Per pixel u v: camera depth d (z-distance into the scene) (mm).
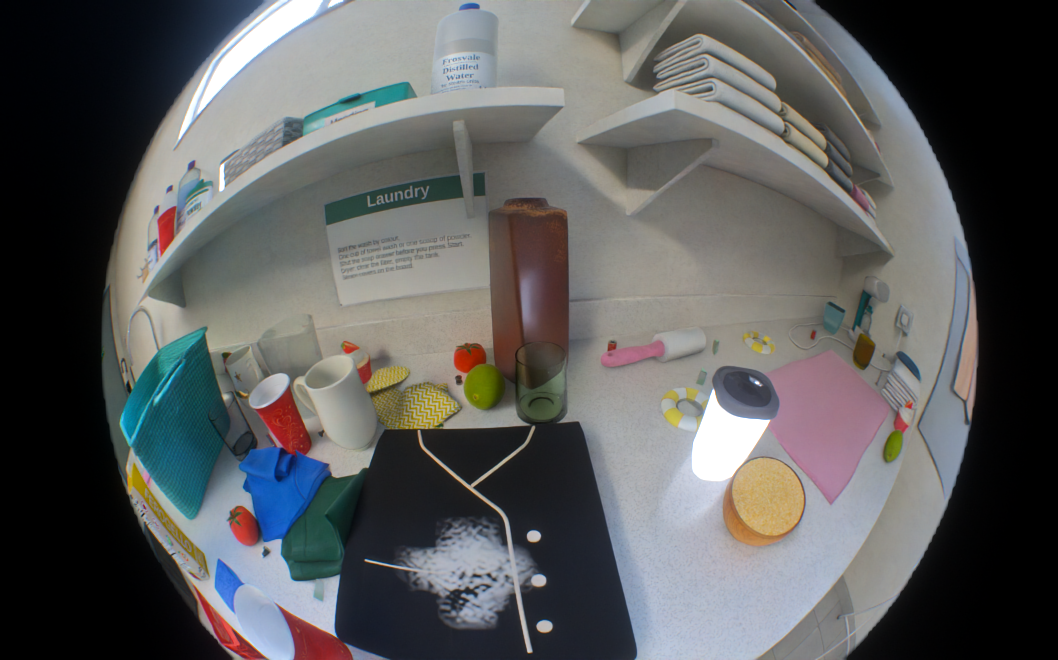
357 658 87
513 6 245
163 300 197
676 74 262
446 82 229
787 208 529
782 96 289
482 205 454
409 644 112
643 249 543
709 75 202
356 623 113
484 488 268
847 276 645
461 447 314
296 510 217
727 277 605
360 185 394
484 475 279
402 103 179
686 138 270
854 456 227
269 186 225
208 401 240
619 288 577
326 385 323
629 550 230
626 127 273
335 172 350
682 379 471
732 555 195
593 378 484
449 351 562
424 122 218
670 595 176
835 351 518
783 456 292
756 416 223
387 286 489
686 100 163
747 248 574
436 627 133
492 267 422
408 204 428
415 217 442
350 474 300
